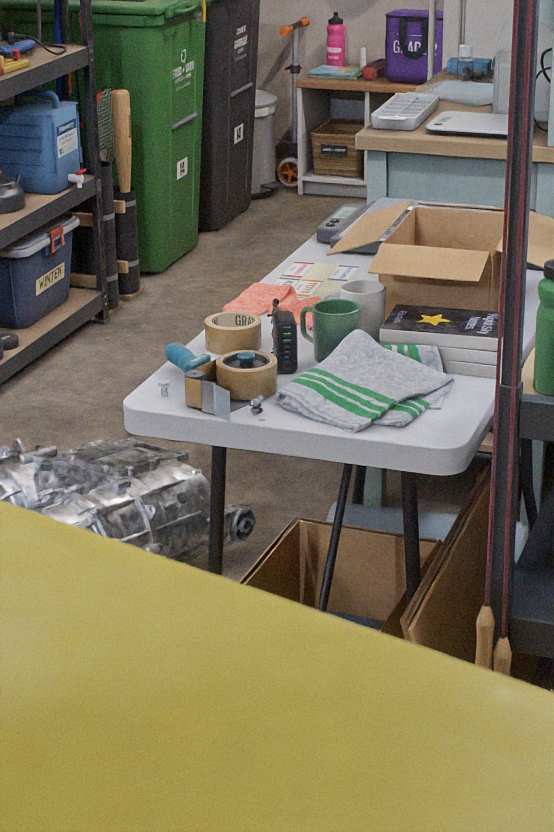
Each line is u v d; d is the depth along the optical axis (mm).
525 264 2206
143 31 5139
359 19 6529
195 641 750
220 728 686
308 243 3296
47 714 698
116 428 4302
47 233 4727
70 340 4935
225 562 3597
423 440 2369
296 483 3973
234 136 5968
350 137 6328
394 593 3182
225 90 5804
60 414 4396
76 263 5126
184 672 726
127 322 5081
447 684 713
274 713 695
